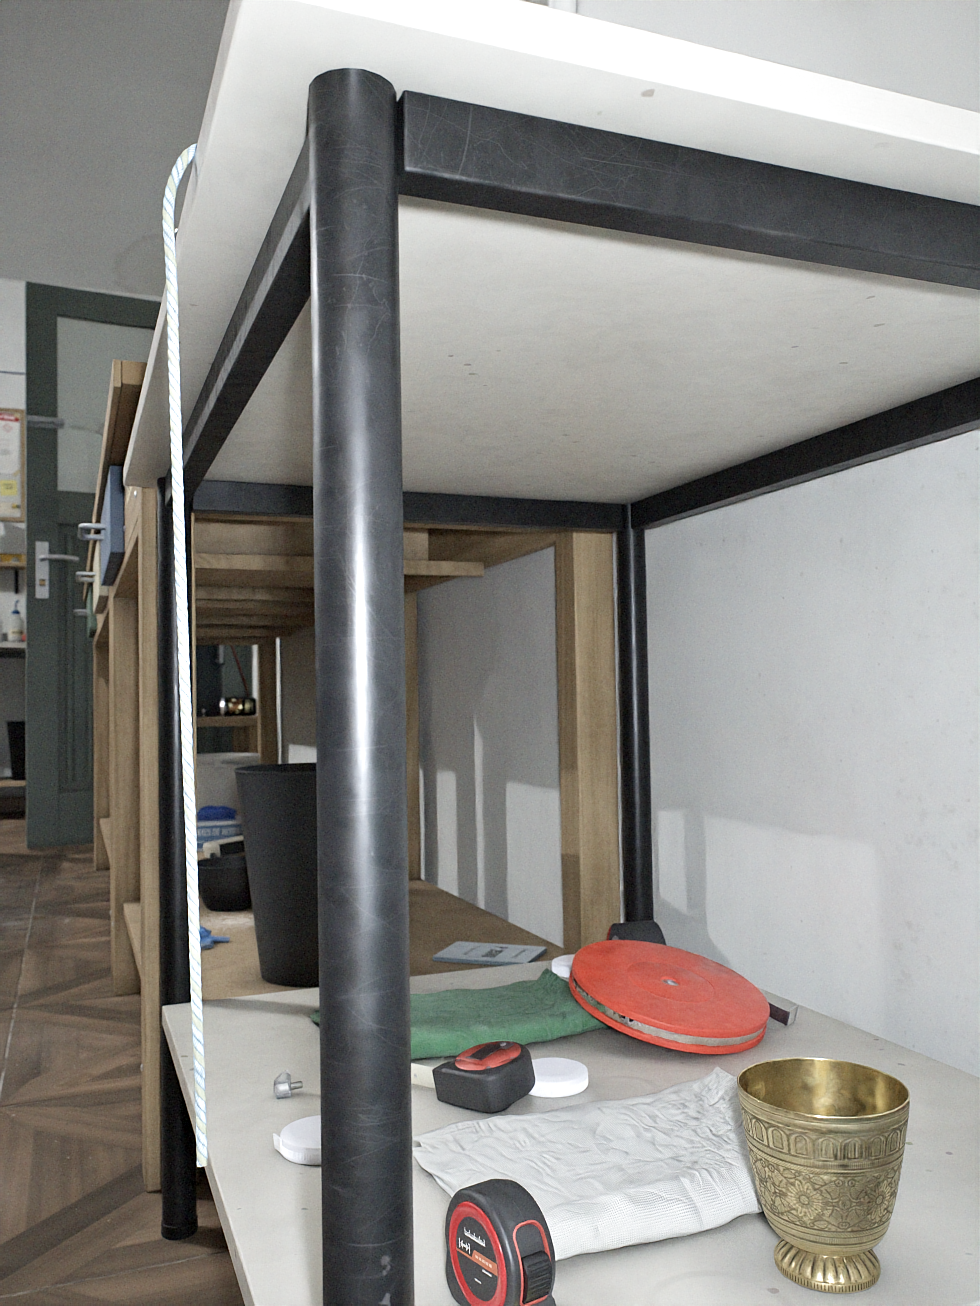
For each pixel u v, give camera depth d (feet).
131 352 13.034
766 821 3.515
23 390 17.372
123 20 12.098
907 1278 1.683
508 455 3.158
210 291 1.864
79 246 16.551
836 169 1.470
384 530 1.208
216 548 4.967
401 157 1.262
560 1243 1.727
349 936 1.181
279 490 3.508
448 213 1.582
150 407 2.583
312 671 10.065
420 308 1.963
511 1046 2.491
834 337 2.163
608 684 4.323
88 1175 3.750
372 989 1.180
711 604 3.812
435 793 6.694
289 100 1.278
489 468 3.331
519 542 4.974
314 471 1.228
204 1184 3.663
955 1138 2.207
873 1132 1.607
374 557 1.200
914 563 2.896
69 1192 3.621
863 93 1.363
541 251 1.722
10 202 15.326
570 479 3.520
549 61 1.209
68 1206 3.520
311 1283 1.699
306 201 1.355
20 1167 3.825
